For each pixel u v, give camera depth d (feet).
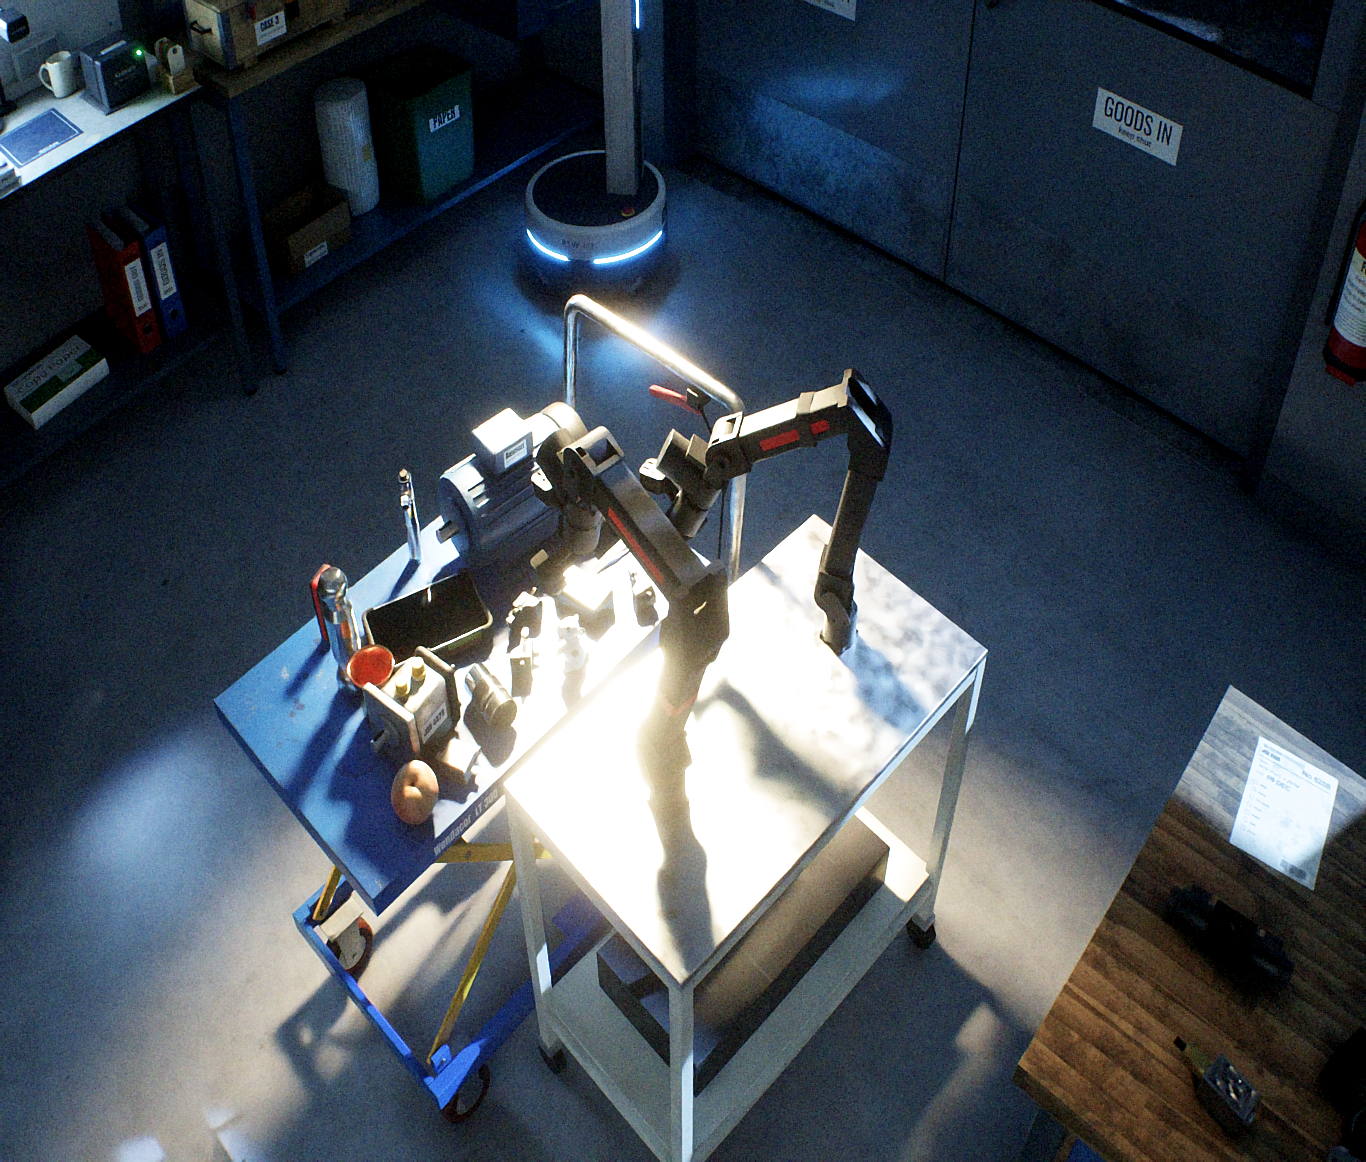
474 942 8.617
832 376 12.924
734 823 6.176
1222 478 11.921
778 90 14.574
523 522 7.111
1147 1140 4.702
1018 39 11.926
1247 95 10.397
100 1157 7.431
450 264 14.381
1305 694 10.070
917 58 12.931
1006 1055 8.035
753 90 14.855
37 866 8.899
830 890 7.646
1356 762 9.575
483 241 14.710
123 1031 8.043
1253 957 5.086
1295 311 10.557
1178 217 11.490
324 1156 7.548
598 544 6.197
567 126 15.367
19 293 11.882
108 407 11.503
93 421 11.417
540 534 7.375
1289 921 5.341
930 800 9.422
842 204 14.648
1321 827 5.674
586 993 7.558
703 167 15.874
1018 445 12.214
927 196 13.672
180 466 12.022
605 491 5.335
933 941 8.623
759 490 11.745
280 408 12.613
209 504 11.640
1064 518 11.514
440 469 11.949
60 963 8.361
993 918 8.735
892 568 11.068
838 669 6.838
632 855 6.052
